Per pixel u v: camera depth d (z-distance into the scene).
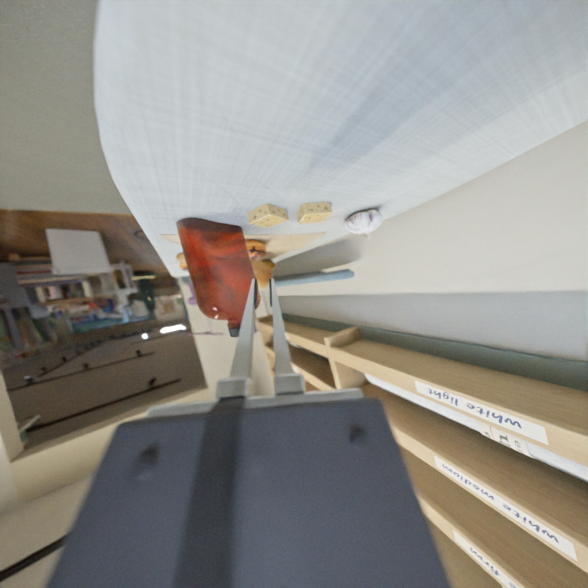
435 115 0.127
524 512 0.229
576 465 0.203
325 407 0.081
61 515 1.065
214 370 1.762
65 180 1.102
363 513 0.061
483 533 0.310
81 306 2.980
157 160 0.130
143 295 4.427
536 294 0.271
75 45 0.553
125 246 2.486
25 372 4.137
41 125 0.768
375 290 0.496
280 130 0.120
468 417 0.281
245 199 0.207
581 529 0.214
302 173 0.173
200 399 1.682
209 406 0.092
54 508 1.110
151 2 0.061
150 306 4.488
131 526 0.056
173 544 0.054
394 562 0.055
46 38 0.531
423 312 0.407
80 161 0.980
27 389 3.096
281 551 0.055
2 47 0.536
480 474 0.270
